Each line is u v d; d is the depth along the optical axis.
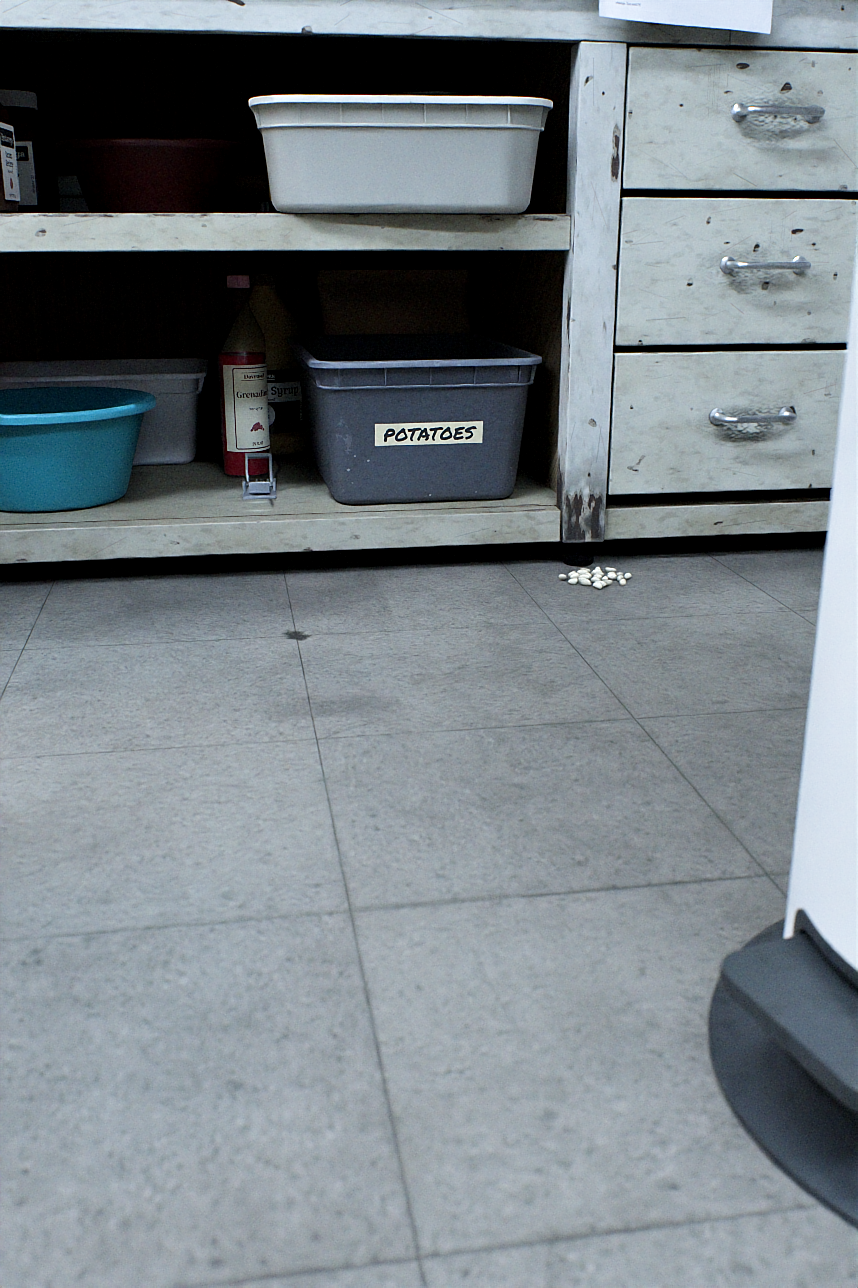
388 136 1.451
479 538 1.670
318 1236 0.567
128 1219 0.576
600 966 0.777
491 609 1.508
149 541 1.597
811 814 0.654
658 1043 0.703
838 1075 0.555
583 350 1.599
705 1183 0.599
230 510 1.671
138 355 2.151
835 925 0.626
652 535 1.709
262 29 1.417
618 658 1.336
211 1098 0.658
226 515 1.642
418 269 2.183
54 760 1.078
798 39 1.518
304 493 1.779
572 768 1.063
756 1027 0.696
